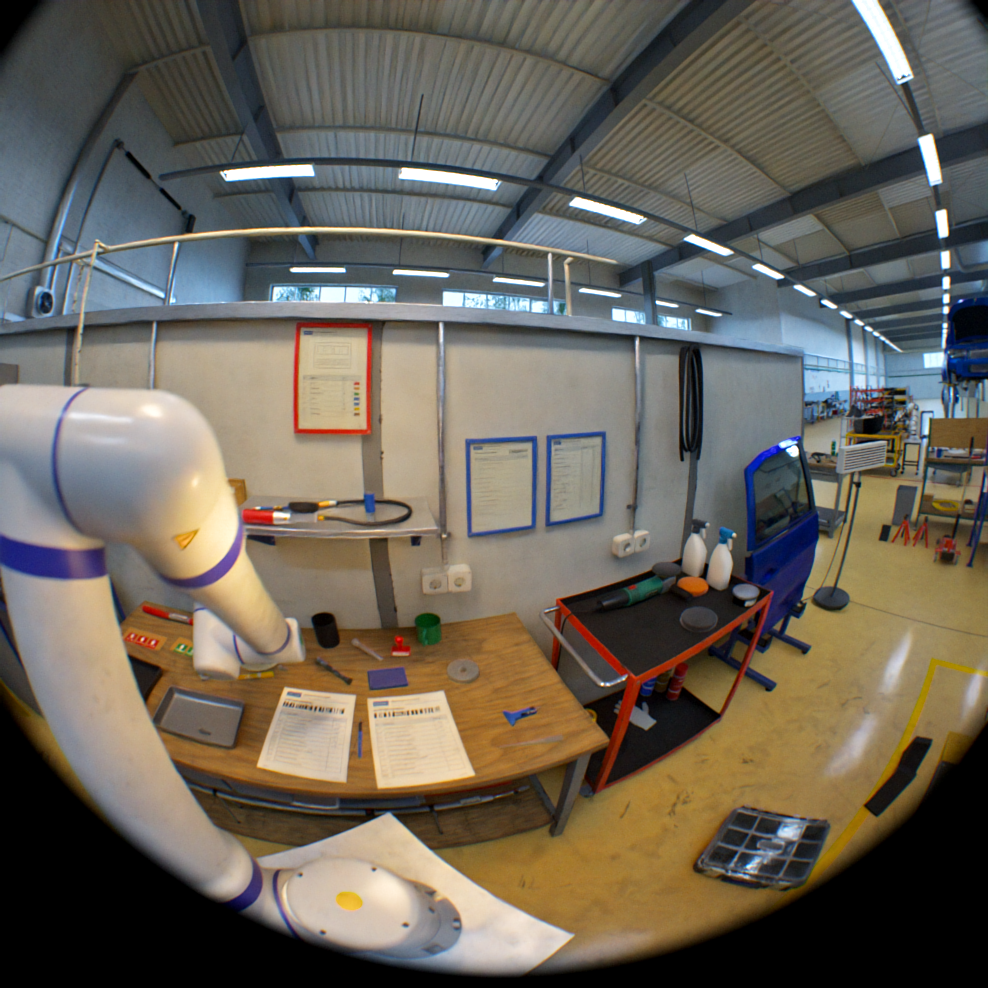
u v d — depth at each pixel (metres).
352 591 0.908
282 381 0.884
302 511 0.658
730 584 1.036
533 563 1.114
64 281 1.864
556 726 0.528
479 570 1.050
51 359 0.501
